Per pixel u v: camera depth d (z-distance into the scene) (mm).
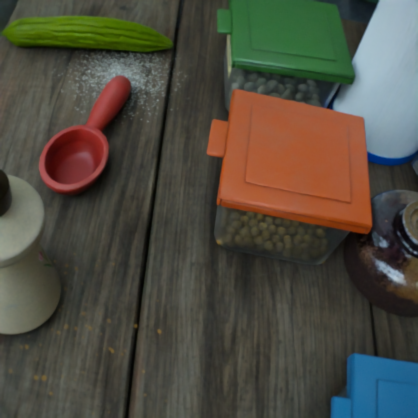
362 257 470
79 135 515
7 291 368
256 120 466
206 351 439
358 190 443
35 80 577
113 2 676
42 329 426
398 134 551
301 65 521
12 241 325
